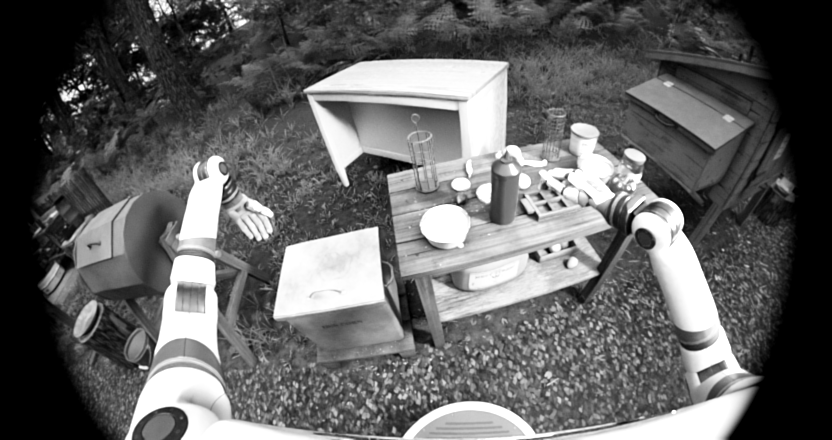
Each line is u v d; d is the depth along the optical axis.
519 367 1.080
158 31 3.575
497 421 0.745
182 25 13.342
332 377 1.174
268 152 3.072
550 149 0.912
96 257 0.693
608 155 0.922
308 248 1.083
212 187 0.476
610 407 0.835
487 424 0.744
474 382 1.072
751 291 0.899
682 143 0.872
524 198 0.819
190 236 0.405
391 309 1.028
